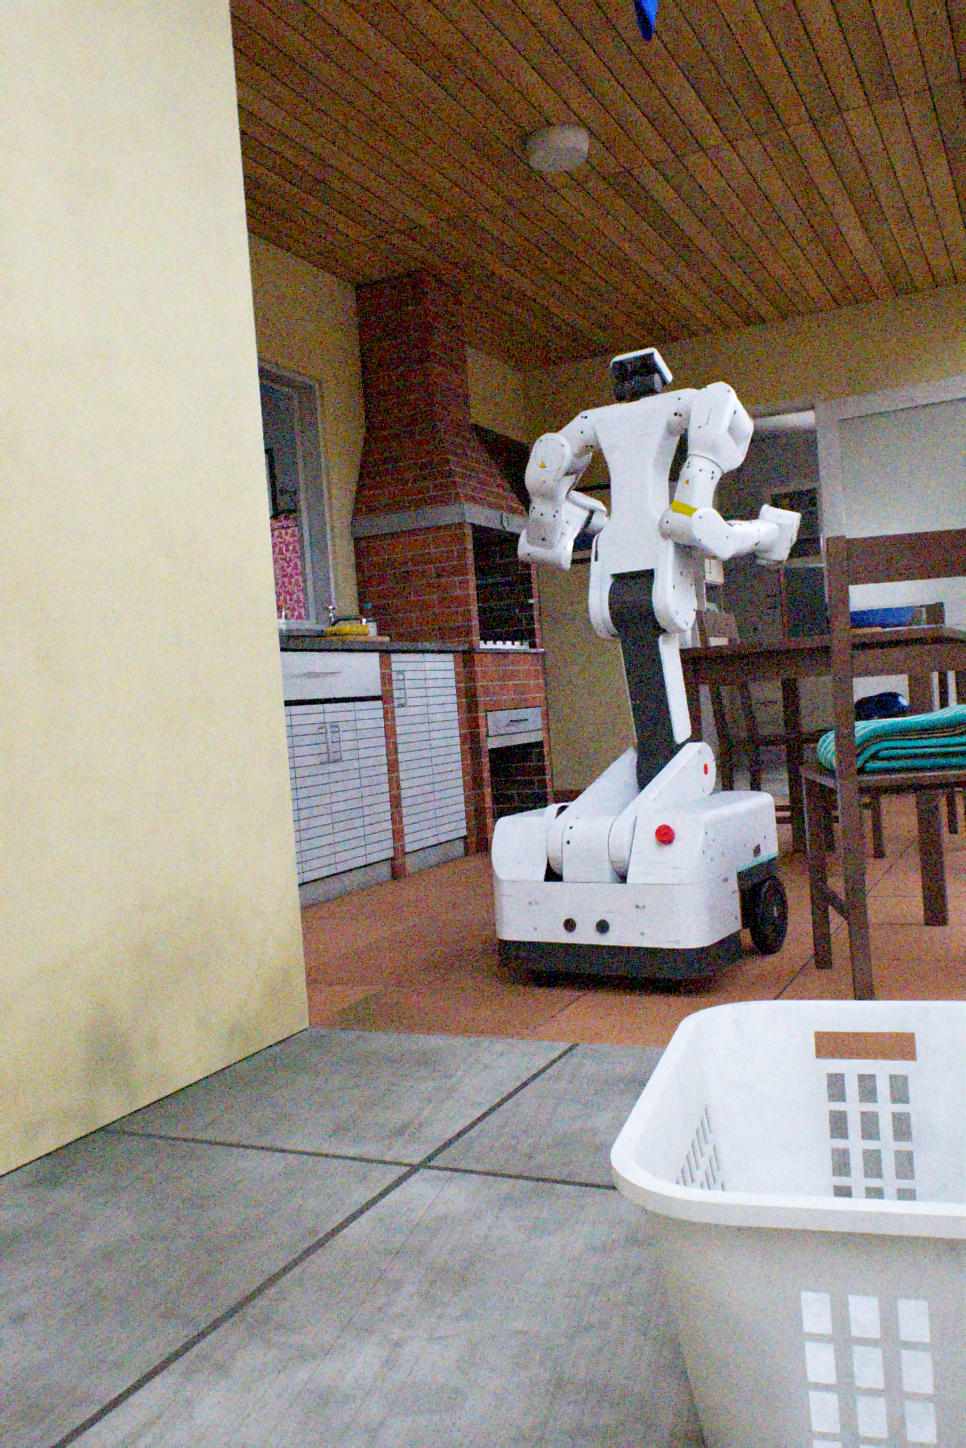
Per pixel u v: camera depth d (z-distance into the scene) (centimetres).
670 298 619.3
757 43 378.0
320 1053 235.9
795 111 425.3
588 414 302.5
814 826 271.6
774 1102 141.8
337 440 545.8
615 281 587.4
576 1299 132.3
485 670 538.4
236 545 243.2
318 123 408.1
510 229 512.5
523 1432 109.0
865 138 450.8
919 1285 88.3
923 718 257.2
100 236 213.4
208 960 228.2
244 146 420.5
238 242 249.7
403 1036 243.5
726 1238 92.1
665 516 286.1
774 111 424.3
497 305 609.8
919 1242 87.7
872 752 241.0
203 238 239.4
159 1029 215.1
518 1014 253.1
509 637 597.0
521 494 739.6
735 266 578.9
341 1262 145.5
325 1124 194.7
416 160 441.2
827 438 655.7
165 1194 170.8
